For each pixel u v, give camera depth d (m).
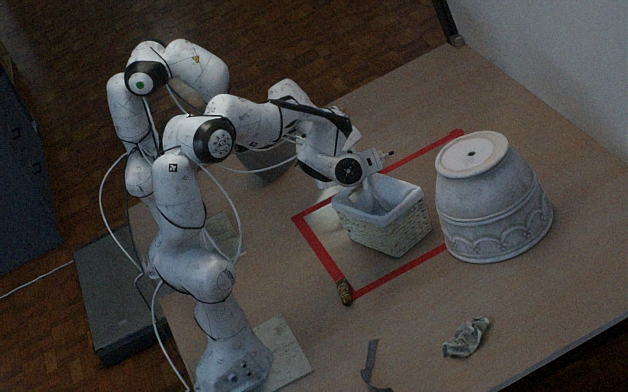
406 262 3.201
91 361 4.687
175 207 2.799
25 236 5.508
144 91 3.223
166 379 4.403
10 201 5.413
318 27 6.477
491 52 3.855
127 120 3.335
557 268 2.936
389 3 6.383
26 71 7.722
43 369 4.770
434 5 4.066
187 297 3.468
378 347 2.956
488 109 3.682
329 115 3.047
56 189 6.087
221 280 2.812
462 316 2.929
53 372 4.725
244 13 7.057
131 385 4.455
